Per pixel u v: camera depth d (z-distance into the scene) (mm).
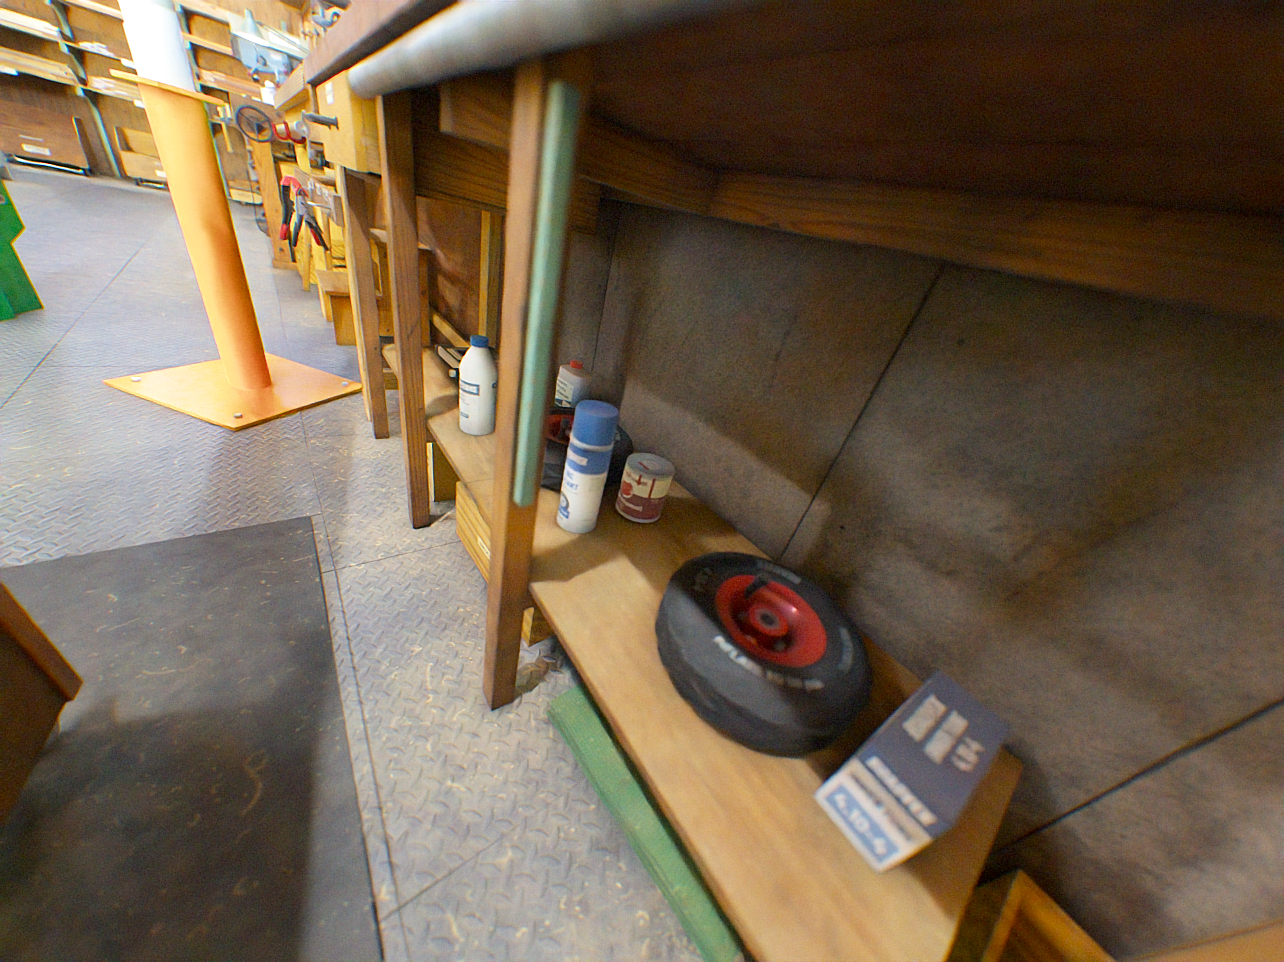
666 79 347
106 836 487
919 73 239
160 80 978
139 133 4404
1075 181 339
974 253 438
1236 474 353
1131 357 387
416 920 484
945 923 353
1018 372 449
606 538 688
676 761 416
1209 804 395
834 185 534
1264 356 334
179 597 747
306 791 560
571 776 642
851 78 264
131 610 710
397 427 1402
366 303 1106
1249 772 373
